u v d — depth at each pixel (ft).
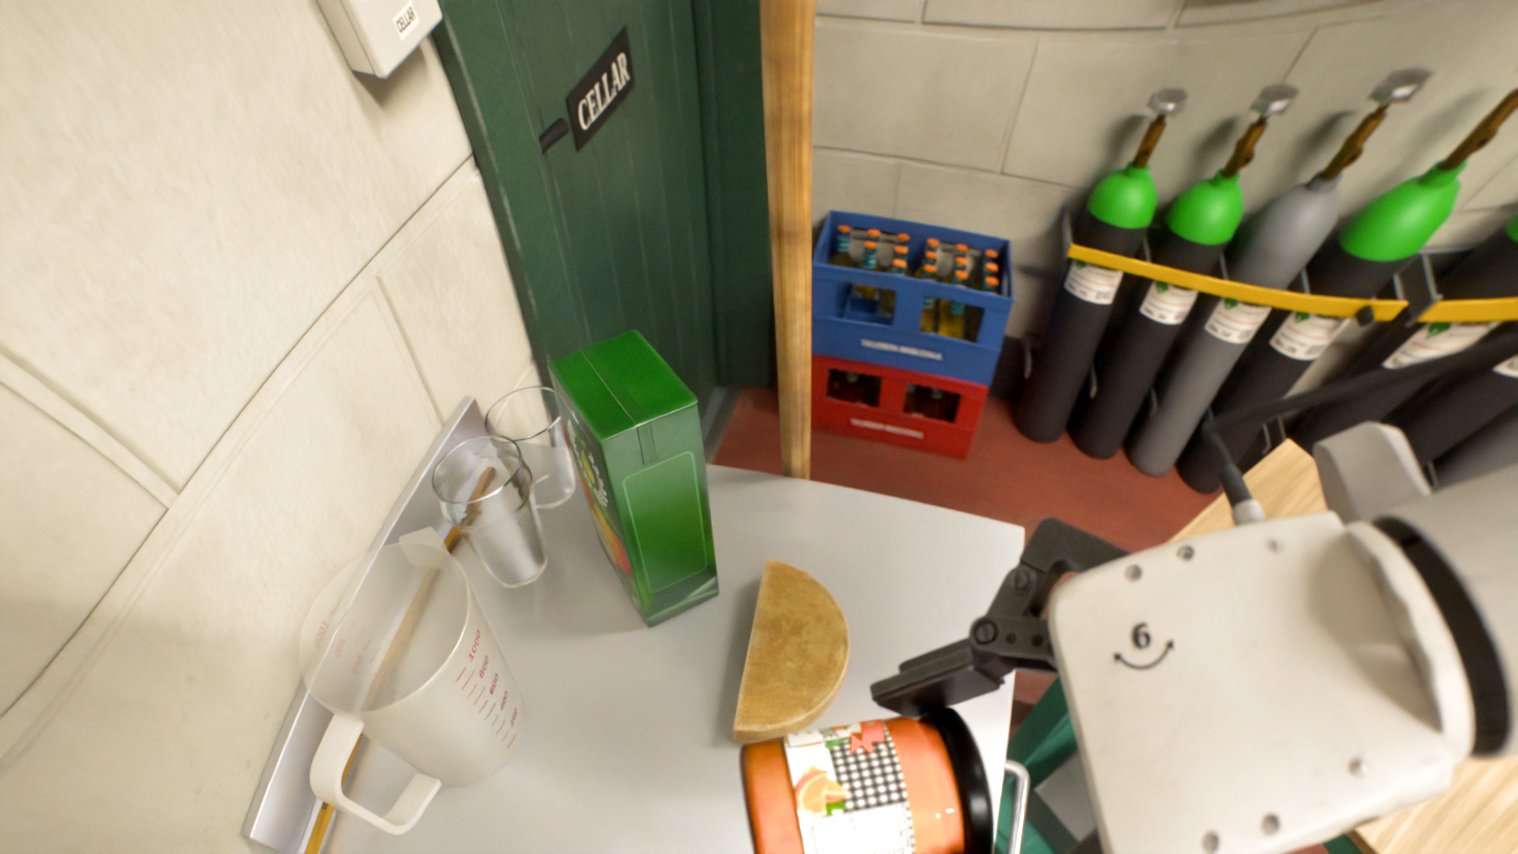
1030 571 0.764
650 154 3.311
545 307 2.070
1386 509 0.575
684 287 4.568
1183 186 3.932
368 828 1.593
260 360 1.140
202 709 1.223
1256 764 0.542
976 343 4.691
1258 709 0.544
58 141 0.853
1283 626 0.536
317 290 1.218
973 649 0.794
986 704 1.701
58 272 0.854
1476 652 0.573
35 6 0.845
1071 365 5.035
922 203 4.535
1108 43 3.482
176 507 1.063
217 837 1.319
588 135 2.650
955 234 4.659
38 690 0.914
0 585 0.848
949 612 1.800
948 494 5.678
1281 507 2.182
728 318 5.485
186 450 1.044
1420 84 3.256
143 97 0.920
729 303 5.330
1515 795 1.739
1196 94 3.579
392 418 1.613
